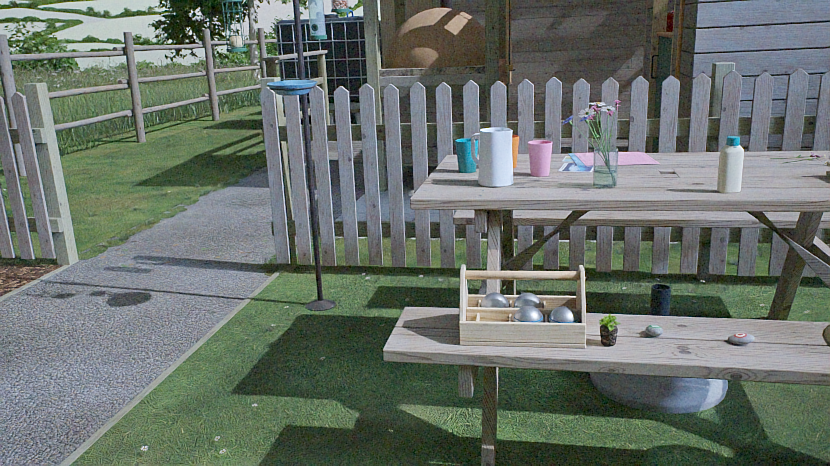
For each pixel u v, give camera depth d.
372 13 5.127
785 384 2.415
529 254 2.414
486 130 2.217
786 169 2.237
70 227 4.010
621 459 2.041
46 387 2.626
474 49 5.225
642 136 3.184
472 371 1.771
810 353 1.663
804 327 1.798
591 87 8.214
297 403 2.418
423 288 3.420
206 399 2.473
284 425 2.288
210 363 2.741
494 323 1.742
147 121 10.605
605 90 3.160
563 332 1.723
